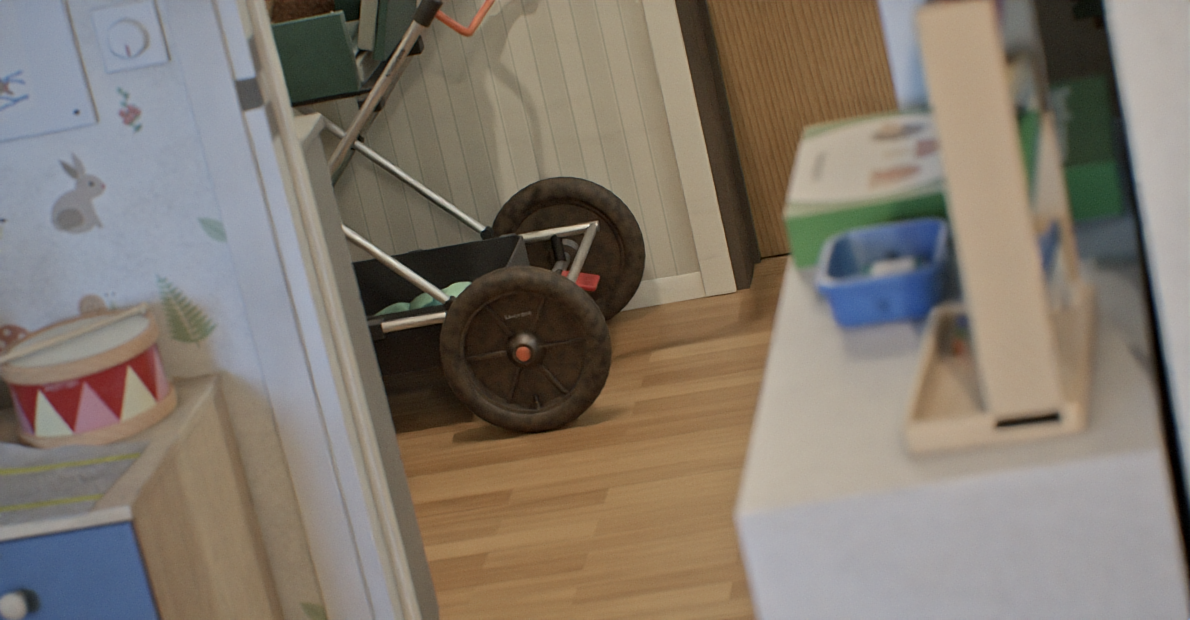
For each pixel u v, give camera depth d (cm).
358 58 548.6
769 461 215.2
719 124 595.6
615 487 515.3
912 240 246.1
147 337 381.2
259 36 387.6
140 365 380.7
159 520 366.3
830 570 207.8
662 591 470.0
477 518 515.7
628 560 484.4
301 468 400.3
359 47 543.2
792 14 594.5
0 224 395.8
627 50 587.0
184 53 383.8
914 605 207.9
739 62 599.0
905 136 266.6
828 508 206.4
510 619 472.7
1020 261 204.0
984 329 206.1
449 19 532.9
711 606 460.7
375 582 405.5
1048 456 205.0
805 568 208.0
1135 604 205.8
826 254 243.0
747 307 588.9
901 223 246.3
